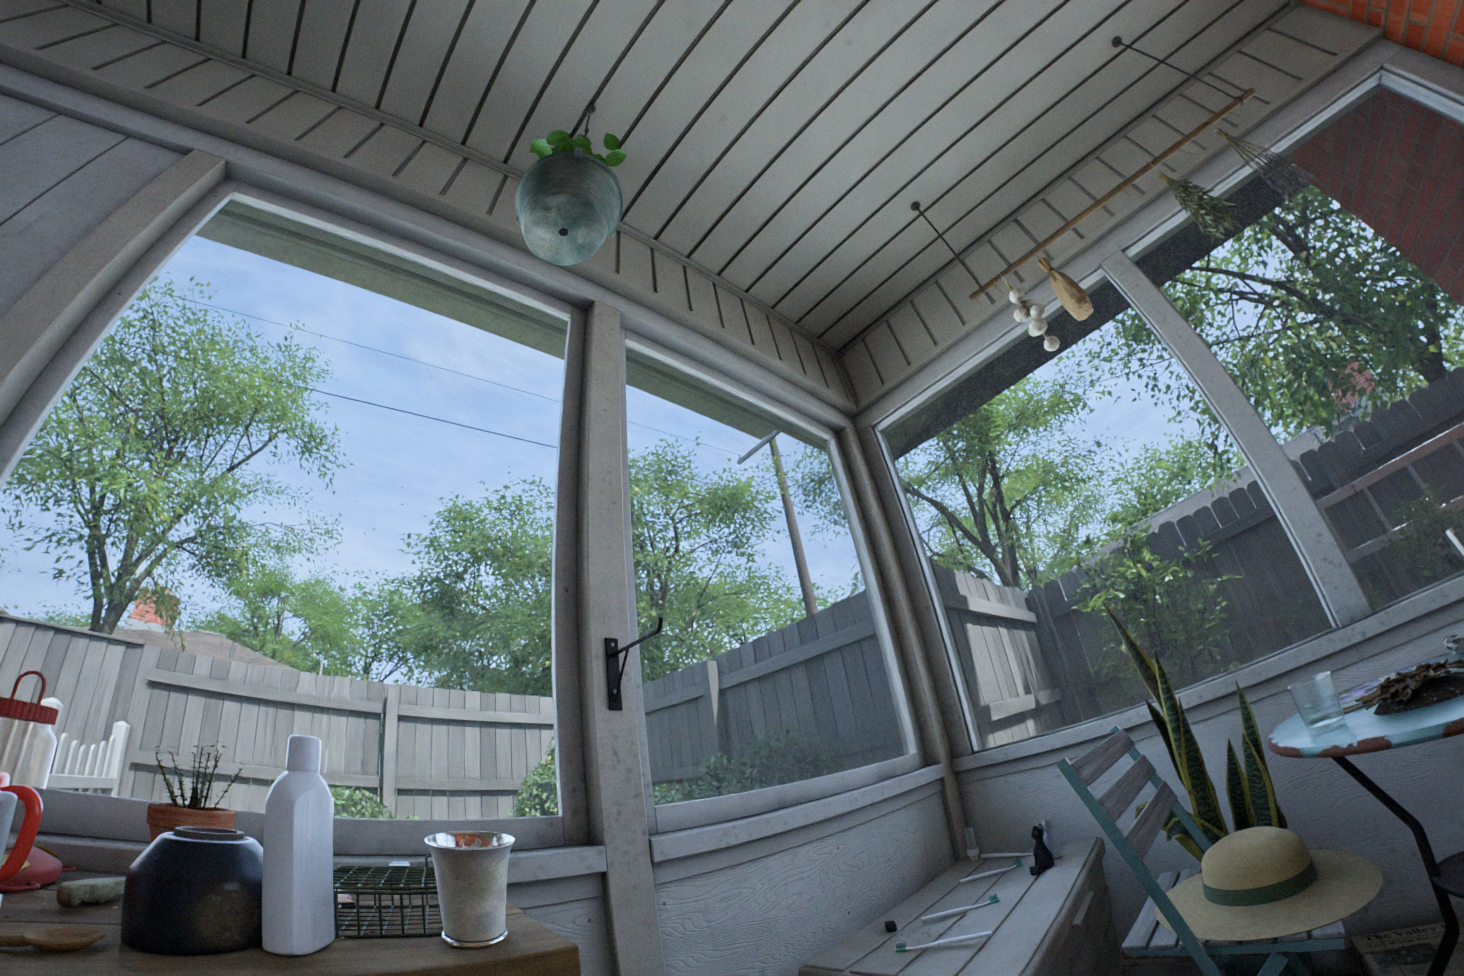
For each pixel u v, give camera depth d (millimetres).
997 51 1093
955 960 609
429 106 1095
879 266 1890
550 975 283
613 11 970
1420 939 373
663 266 1670
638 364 1533
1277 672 804
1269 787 653
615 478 1128
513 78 1084
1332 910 337
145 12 564
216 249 737
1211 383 1067
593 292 1406
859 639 1612
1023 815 1259
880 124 1347
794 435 1962
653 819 851
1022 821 1254
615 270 1477
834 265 1874
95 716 378
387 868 384
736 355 1777
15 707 223
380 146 1026
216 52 719
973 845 1183
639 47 1074
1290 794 713
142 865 186
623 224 1597
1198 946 432
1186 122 1085
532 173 774
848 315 2121
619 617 966
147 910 170
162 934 167
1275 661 814
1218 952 415
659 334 1554
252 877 234
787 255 1814
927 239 1777
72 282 446
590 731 831
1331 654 717
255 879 236
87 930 146
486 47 985
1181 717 850
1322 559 776
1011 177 1521
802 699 1312
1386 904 470
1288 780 727
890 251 1825
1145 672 1020
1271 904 417
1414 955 356
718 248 1754
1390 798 395
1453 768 450
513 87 1108
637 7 970
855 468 2025
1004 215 1668
